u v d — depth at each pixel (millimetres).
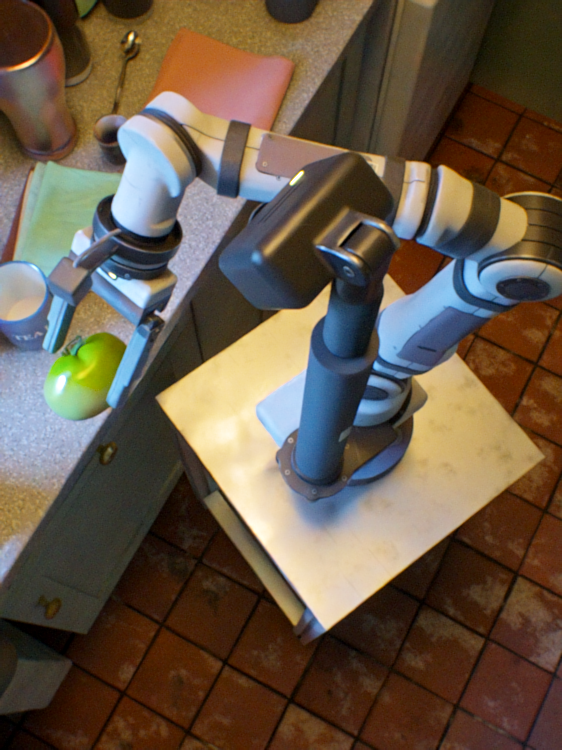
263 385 1237
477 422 1226
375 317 576
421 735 1791
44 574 1240
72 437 1046
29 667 1510
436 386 1242
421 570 1898
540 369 2055
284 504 1183
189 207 1149
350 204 518
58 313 755
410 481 1197
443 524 1179
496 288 663
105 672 1818
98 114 1192
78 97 1200
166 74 1206
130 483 1476
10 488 1024
